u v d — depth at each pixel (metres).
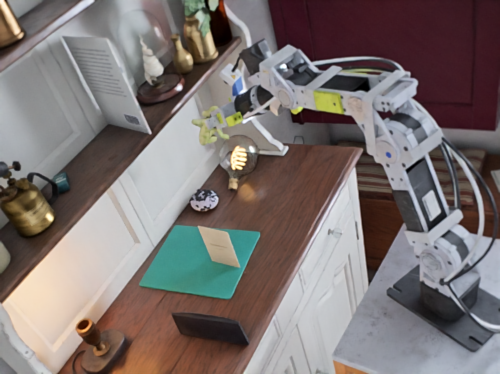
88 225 1.177
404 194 0.864
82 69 1.058
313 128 2.245
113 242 1.256
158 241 1.392
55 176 1.020
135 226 1.302
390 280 1.093
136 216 1.298
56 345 1.155
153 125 1.091
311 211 1.307
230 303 1.167
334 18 1.671
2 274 0.870
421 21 1.540
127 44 1.181
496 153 2.063
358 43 1.693
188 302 1.207
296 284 1.261
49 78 1.014
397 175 0.856
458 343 0.948
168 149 1.372
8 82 0.946
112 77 1.006
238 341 1.067
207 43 1.211
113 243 1.257
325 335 1.533
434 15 1.507
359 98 0.805
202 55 1.224
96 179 1.002
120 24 1.152
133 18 1.183
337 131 2.374
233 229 1.345
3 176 0.890
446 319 0.976
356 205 1.548
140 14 1.199
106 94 1.068
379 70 0.853
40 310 1.104
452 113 1.696
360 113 0.821
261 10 1.709
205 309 1.176
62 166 1.075
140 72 1.227
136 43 1.205
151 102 1.151
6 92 0.947
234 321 1.026
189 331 1.111
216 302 1.181
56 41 1.009
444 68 1.610
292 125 2.063
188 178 1.468
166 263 1.320
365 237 2.276
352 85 0.854
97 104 1.125
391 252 1.146
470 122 1.687
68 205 0.964
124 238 1.287
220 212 1.410
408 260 1.117
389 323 1.021
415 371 0.935
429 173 0.870
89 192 0.976
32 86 0.991
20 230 0.915
